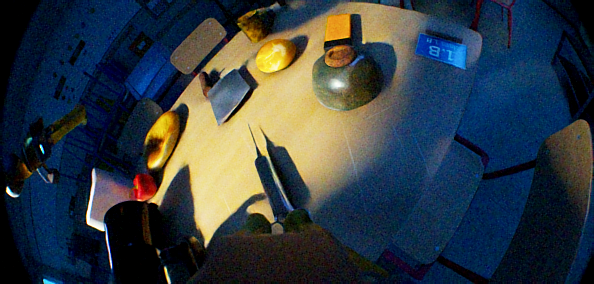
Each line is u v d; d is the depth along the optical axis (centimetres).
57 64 72.4
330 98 28.6
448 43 25.6
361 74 25.1
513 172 24.3
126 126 66.7
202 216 33.1
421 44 28.5
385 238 20.5
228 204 31.7
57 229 116.7
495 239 48.4
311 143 30.1
